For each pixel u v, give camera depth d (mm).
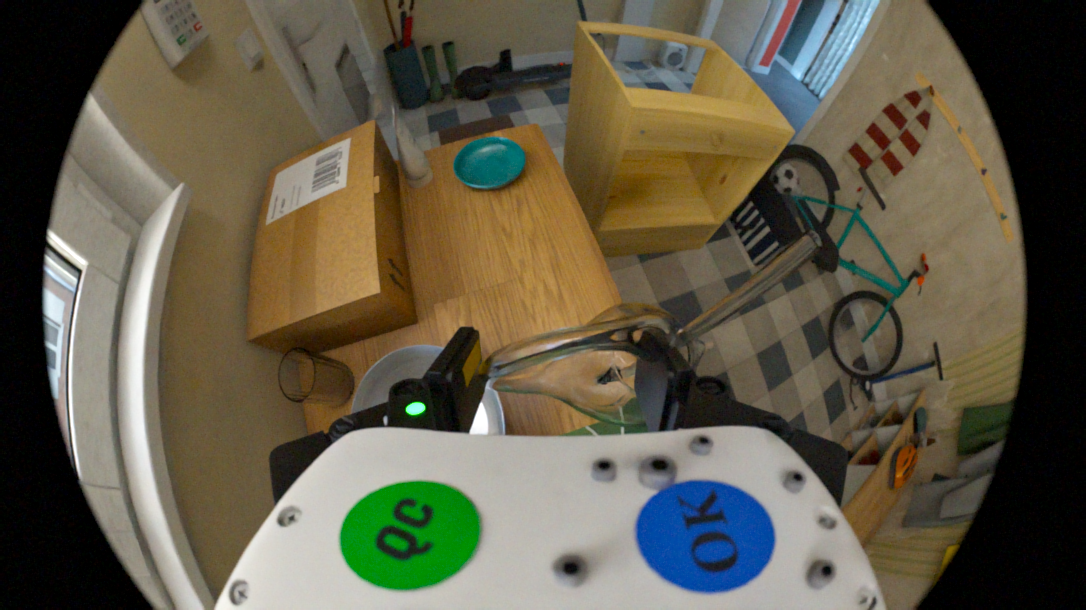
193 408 171
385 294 316
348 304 300
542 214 473
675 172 1309
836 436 1043
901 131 577
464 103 1788
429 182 498
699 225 1185
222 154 264
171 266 174
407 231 464
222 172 269
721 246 1417
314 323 308
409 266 443
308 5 460
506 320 415
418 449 51
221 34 177
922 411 582
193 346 196
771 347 1234
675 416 82
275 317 290
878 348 1078
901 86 432
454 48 1564
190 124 181
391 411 73
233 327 275
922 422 558
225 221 280
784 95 2111
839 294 1330
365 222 331
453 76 1751
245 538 157
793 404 1130
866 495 536
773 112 672
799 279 1360
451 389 91
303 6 433
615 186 1267
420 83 1640
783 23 1541
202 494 133
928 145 431
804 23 1715
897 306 908
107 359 80
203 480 144
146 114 91
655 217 1215
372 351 399
